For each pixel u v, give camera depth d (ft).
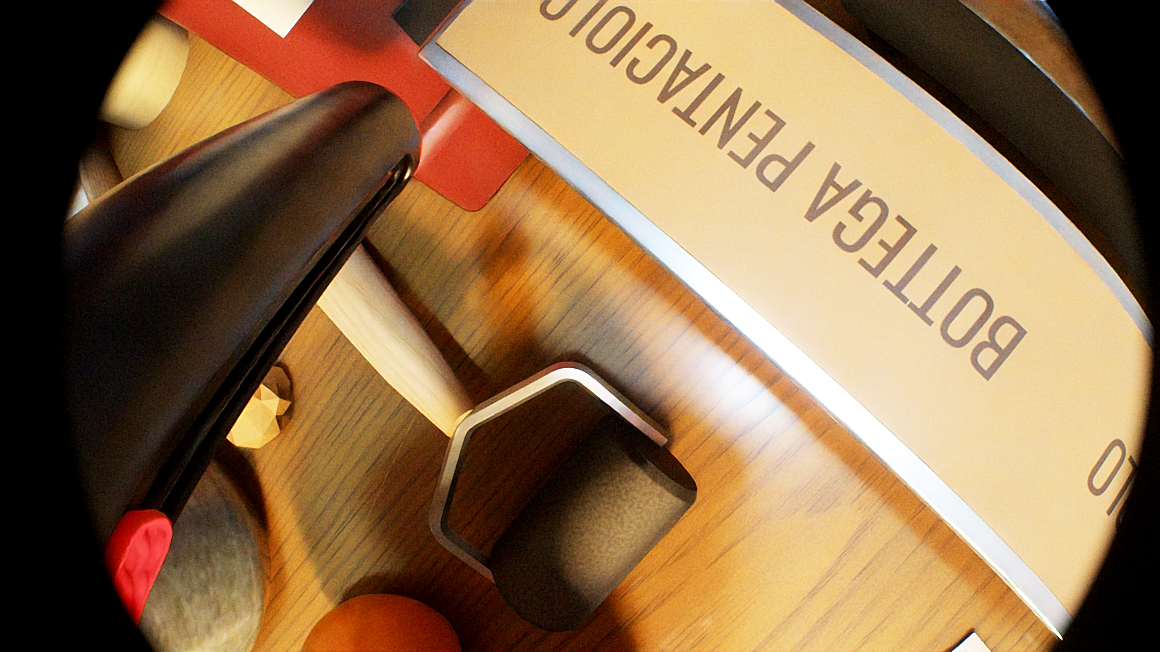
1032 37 0.296
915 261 0.272
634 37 0.307
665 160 0.300
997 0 0.296
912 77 0.506
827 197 0.282
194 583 0.458
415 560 0.585
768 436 0.519
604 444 0.442
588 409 0.555
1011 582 0.256
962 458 0.263
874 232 0.277
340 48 0.288
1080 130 0.352
